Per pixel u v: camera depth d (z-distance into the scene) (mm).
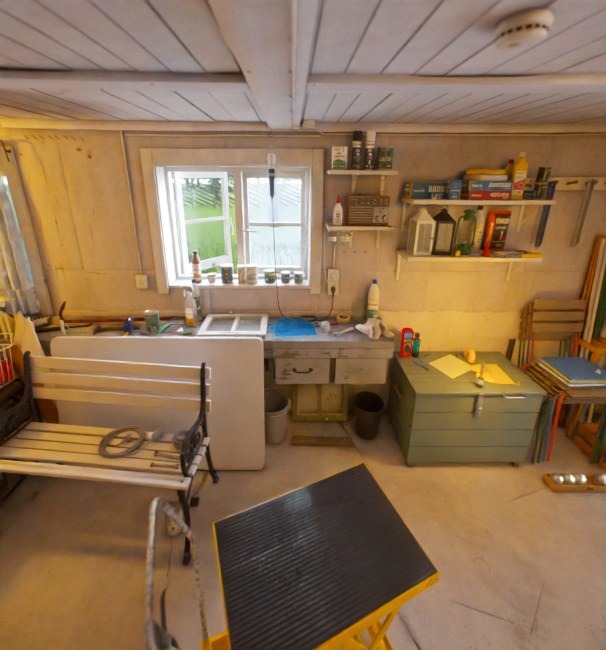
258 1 556
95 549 1767
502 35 705
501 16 692
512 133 2129
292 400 2664
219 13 600
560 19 709
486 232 2326
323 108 1634
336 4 641
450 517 1937
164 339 2090
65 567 1688
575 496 2076
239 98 1438
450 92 1203
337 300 2477
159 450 1823
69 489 2101
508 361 2392
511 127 2084
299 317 2495
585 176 2215
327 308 2496
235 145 2143
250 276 2429
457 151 2161
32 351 2107
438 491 2096
